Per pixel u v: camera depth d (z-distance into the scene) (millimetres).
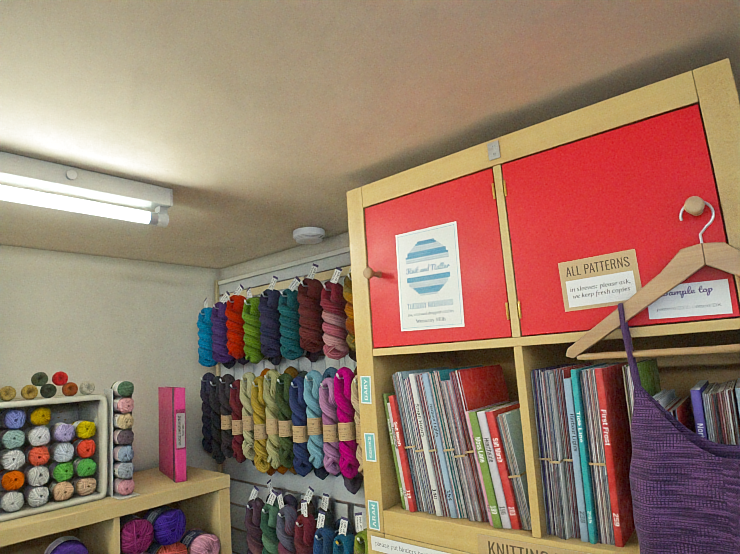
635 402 709
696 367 992
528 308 862
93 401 1505
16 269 1596
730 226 670
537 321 849
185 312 2061
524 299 868
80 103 777
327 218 1533
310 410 1522
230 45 664
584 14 641
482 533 875
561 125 846
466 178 968
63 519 1254
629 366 718
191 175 1114
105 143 923
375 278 1101
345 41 674
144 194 1127
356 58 715
